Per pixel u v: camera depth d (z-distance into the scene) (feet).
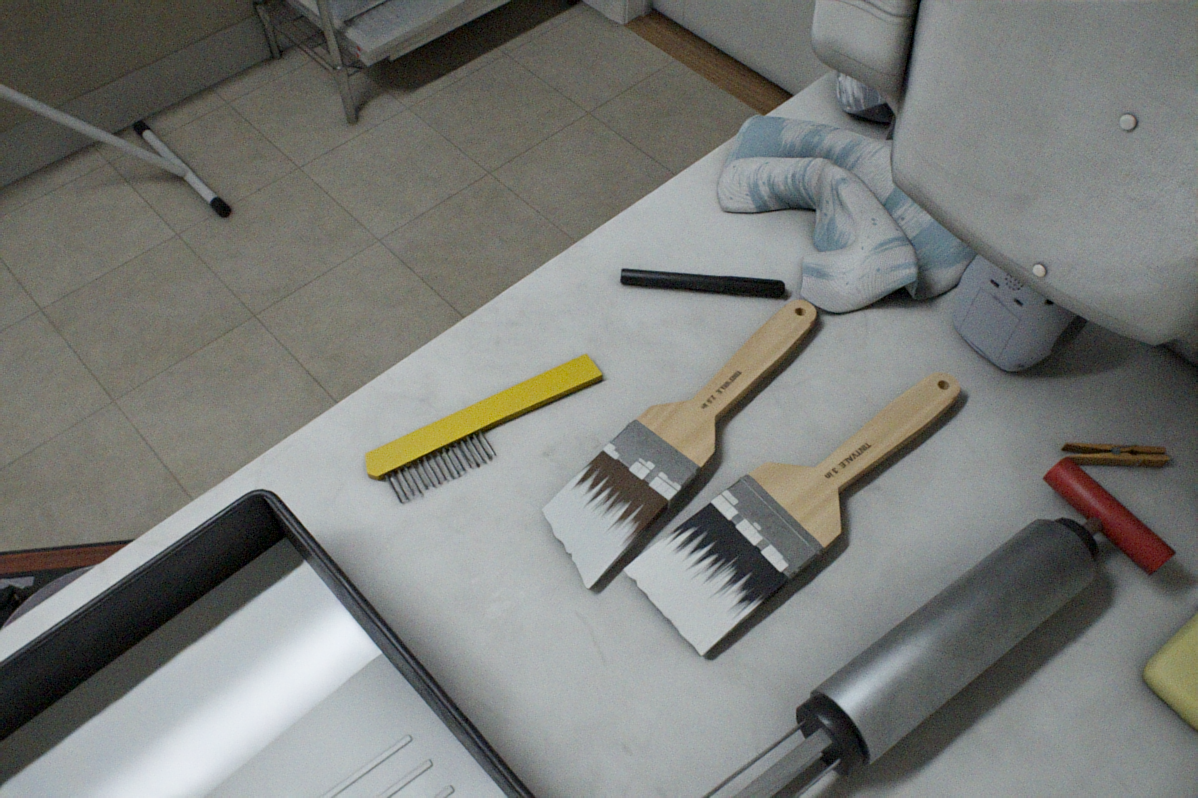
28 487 5.677
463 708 2.002
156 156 6.828
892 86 1.715
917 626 1.952
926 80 1.648
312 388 6.095
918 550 2.215
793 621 2.115
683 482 2.253
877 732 1.834
